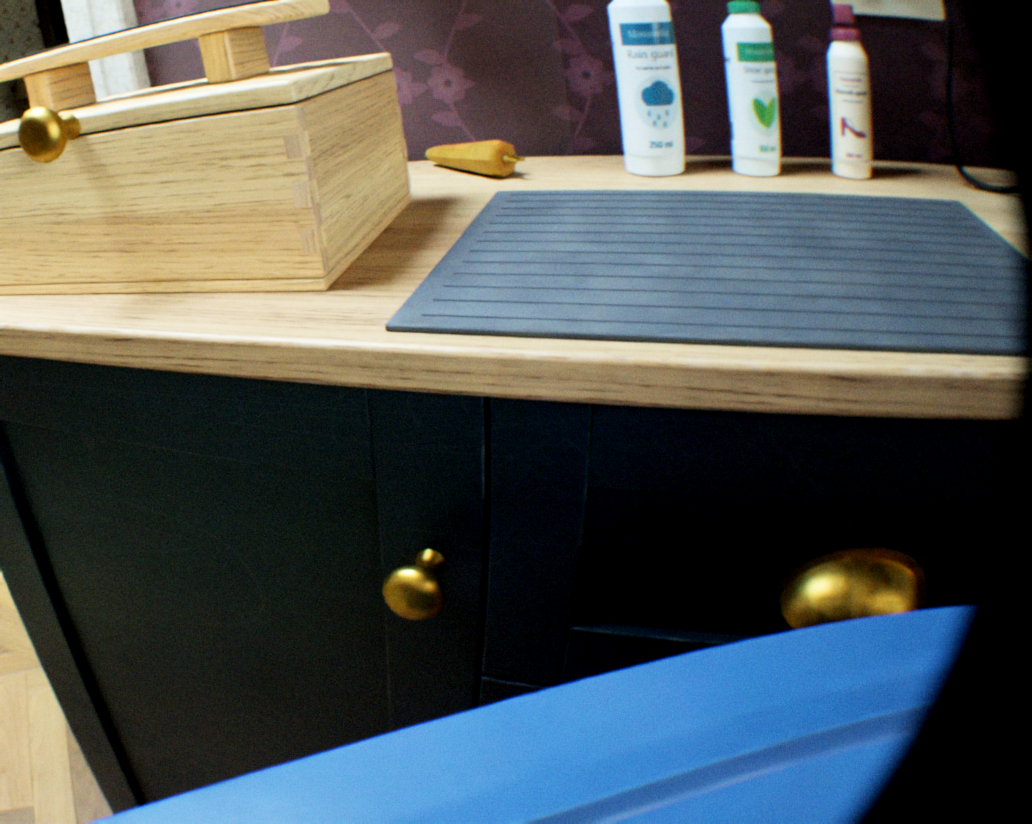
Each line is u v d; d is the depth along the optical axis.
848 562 0.235
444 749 0.177
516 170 0.622
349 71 0.462
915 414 0.194
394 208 0.541
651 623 0.324
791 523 0.262
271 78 0.428
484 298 0.352
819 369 0.221
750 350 0.247
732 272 0.312
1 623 1.534
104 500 0.535
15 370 0.522
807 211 0.364
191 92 0.435
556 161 0.631
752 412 0.256
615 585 0.331
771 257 0.316
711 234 0.366
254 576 0.478
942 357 0.188
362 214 0.476
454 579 0.379
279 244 0.424
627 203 0.455
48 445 0.547
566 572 0.337
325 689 0.485
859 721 0.114
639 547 0.316
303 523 0.436
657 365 0.265
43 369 0.504
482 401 0.334
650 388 0.270
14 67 0.553
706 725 0.149
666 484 0.291
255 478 0.444
